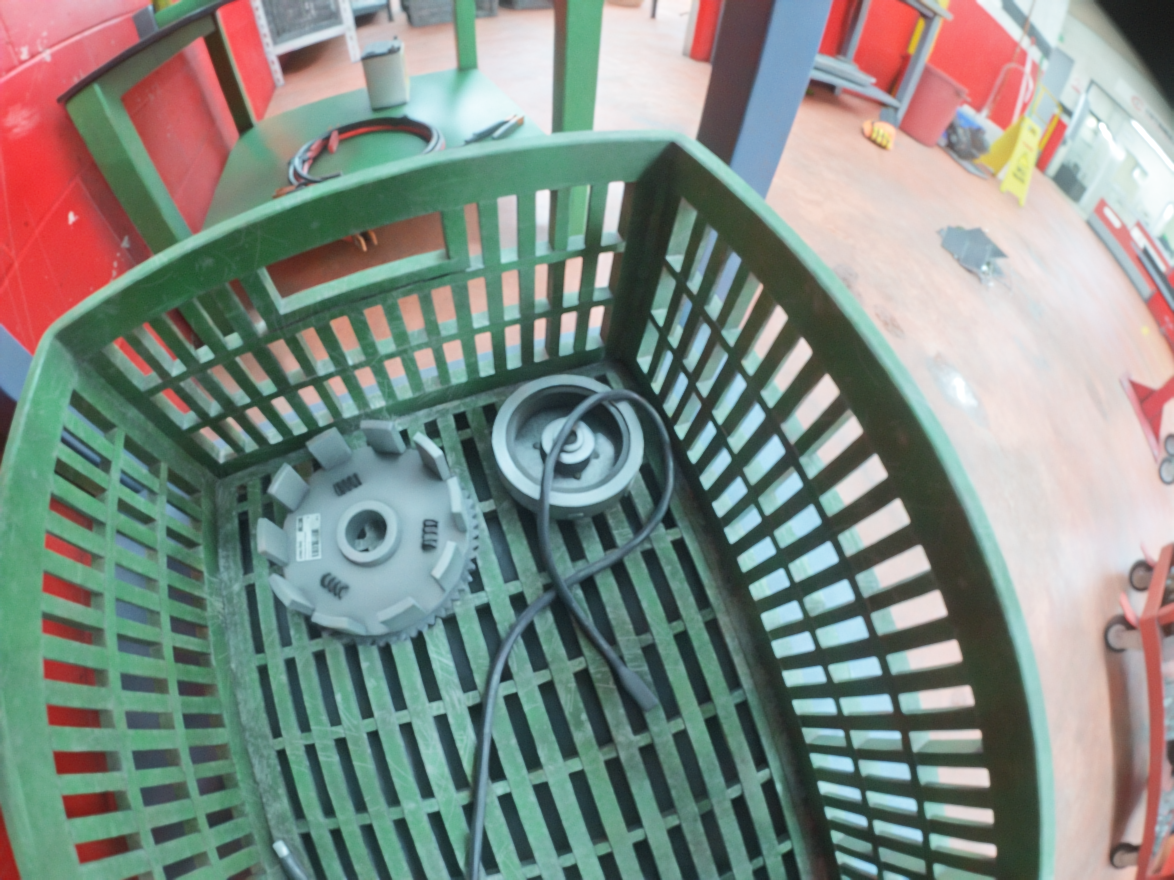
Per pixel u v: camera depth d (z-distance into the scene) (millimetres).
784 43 158
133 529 225
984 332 703
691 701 283
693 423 307
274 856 234
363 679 306
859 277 731
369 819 255
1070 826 272
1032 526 517
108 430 223
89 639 294
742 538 285
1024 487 547
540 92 1059
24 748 94
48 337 160
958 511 118
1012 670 95
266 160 690
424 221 769
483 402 372
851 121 1202
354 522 319
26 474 139
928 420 127
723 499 314
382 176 183
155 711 193
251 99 995
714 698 283
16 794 78
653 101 1049
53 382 164
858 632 308
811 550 216
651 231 262
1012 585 102
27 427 142
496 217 228
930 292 737
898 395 135
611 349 373
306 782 263
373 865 244
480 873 241
